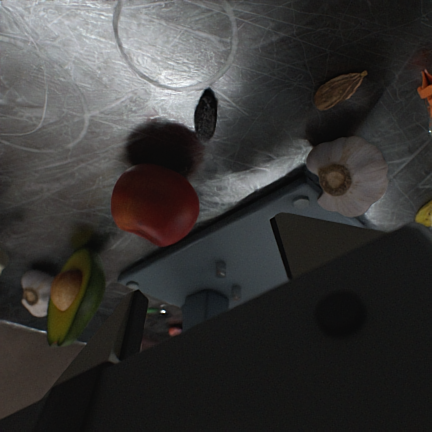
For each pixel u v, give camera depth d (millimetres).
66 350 572
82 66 237
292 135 275
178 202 274
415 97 244
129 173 281
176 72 237
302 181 305
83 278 388
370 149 247
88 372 67
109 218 374
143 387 58
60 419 61
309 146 283
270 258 400
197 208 291
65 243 419
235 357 52
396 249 51
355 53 221
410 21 205
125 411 56
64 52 230
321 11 203
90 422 58
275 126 269
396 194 324
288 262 89
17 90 254
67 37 222
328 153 257
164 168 285
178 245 400
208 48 223
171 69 236
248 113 261
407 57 222
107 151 297
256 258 402
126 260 445
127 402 57
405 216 349
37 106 264
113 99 256
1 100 261
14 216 379
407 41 214
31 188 341
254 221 346
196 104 257
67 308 379
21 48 229
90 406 61
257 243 377
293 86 241
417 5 198
